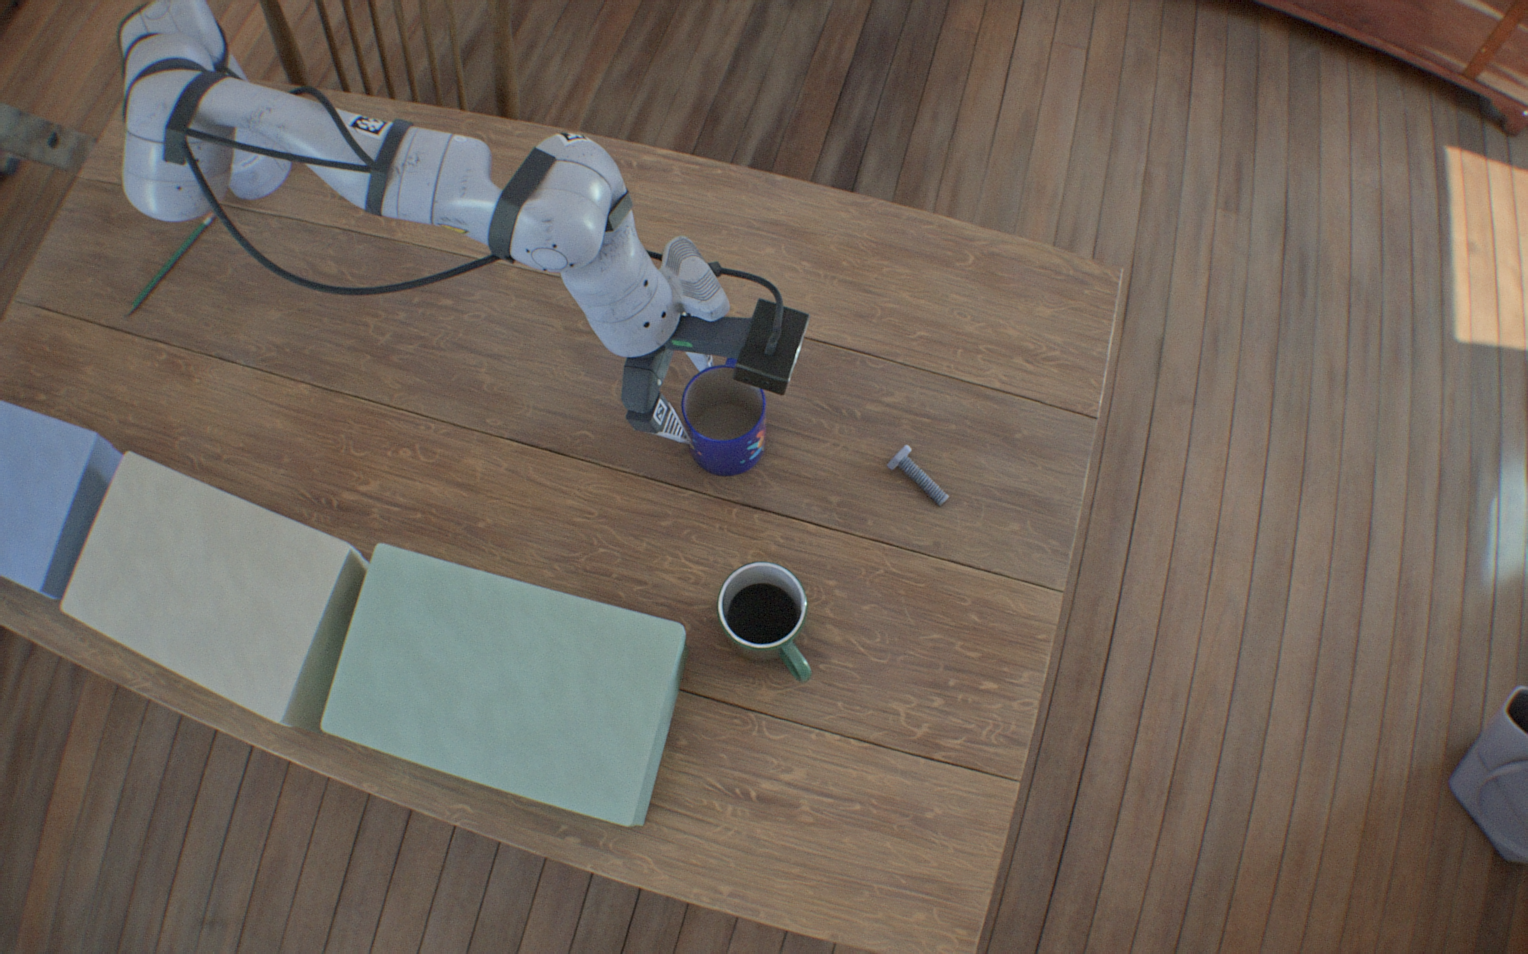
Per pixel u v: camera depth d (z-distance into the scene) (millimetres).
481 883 1716
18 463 1022
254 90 710
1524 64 2040
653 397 971
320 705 1034
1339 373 2031
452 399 1173
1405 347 2055
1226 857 1740
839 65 2232
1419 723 1811
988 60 2247
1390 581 1897
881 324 1207
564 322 1203
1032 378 1190
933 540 1131
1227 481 1954
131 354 1189
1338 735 1806
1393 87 2285
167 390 1174
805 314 920
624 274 846
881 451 1161
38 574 984
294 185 1263
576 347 1193
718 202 1253
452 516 1132
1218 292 2079
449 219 762
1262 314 2067
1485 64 2101
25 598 1090
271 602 982
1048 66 2247
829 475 1152
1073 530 1137
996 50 2257
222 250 1234
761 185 1261
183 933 1661
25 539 995
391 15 2284
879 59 2240
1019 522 1139
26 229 2114
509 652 974
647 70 2229
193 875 1695
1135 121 2207
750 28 2263
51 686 1790
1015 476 1154
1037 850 1748
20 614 1084
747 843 1035
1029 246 1242
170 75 691
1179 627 1868
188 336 1196
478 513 1133
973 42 2263
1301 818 1760
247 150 687
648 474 1149
